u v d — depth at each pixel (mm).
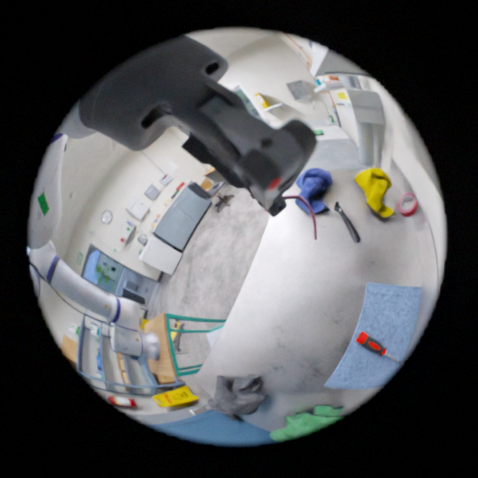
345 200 302
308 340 183
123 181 1723
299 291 271
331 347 137
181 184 2609
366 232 215
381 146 156
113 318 278
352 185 301
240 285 1385
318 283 251
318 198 378
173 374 259
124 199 1836
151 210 2393
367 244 202
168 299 2045
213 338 904
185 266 2282
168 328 484
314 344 168
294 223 391
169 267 2305
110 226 1648
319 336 174
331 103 489
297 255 329
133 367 605
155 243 2055
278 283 318
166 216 2227
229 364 230
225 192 3066
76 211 786
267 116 1403
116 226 1766
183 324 1439
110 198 1558
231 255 1737
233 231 2001
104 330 817
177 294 1962
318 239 311
